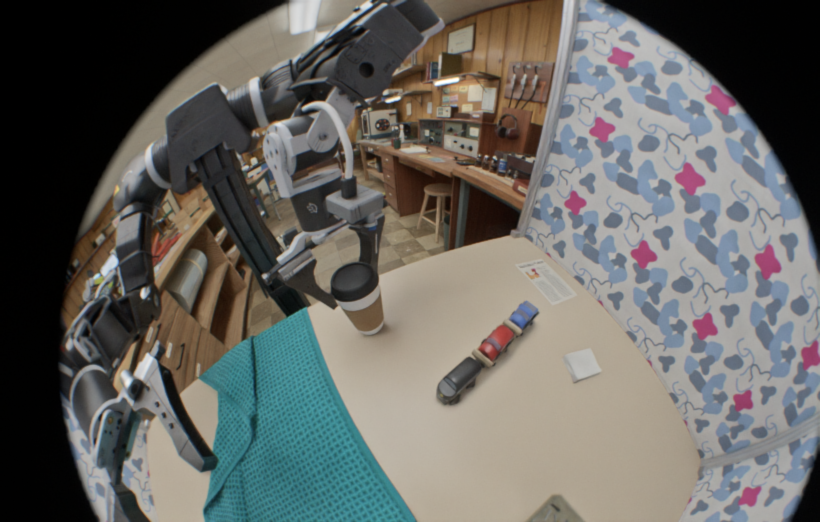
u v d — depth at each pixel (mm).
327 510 197
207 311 777
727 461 130
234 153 133
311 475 217
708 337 181
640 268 270
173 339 433
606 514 196
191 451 59
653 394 289
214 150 89
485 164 795
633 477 219
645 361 325
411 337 327
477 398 285
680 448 230
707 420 198
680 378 256
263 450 222
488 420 270
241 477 192
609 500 207
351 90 71
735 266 94
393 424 263
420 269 405
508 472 237
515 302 372
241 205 201
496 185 733
